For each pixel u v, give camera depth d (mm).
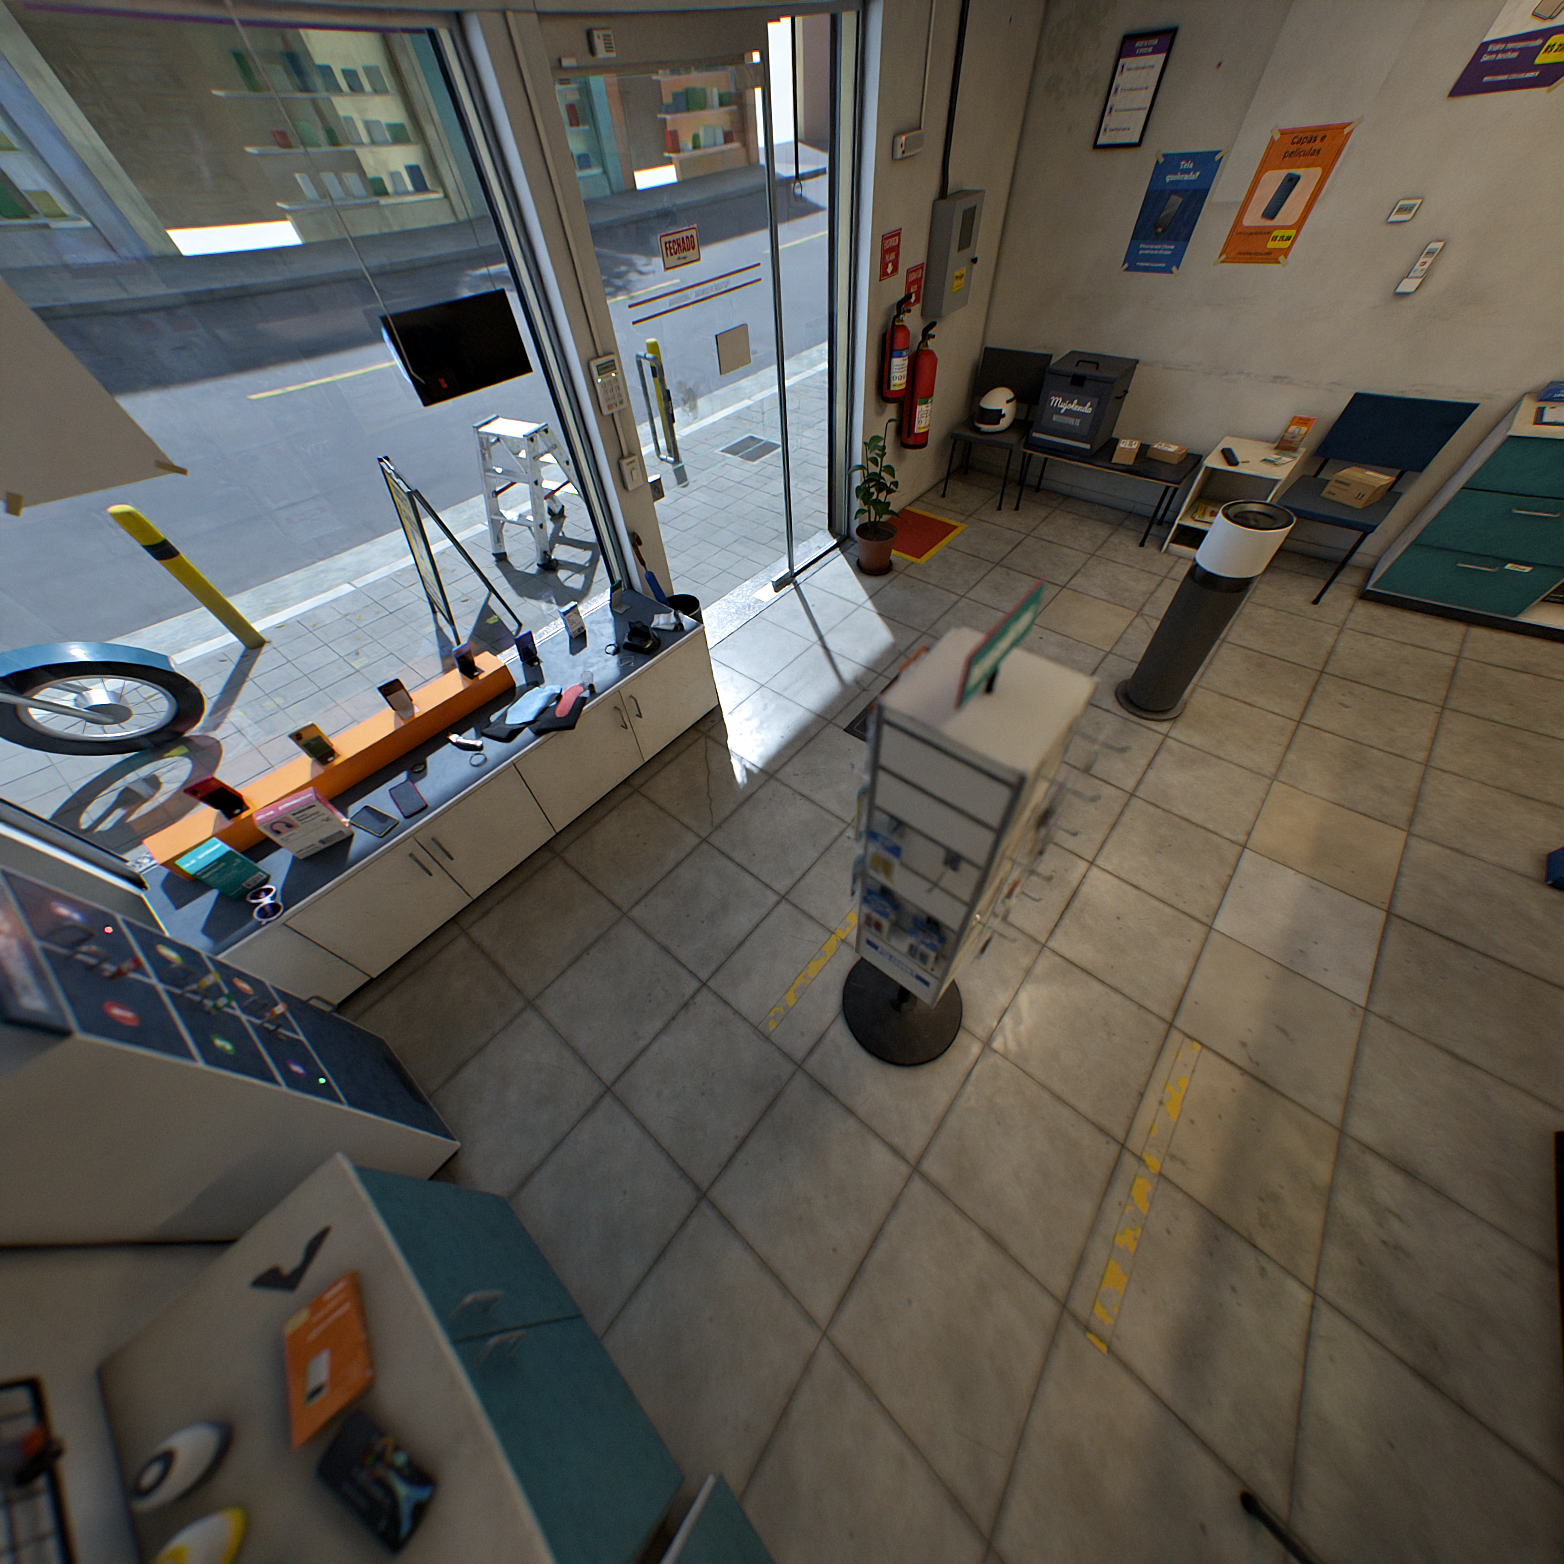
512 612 3606
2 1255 1045
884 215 2959
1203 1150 1816
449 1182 1850
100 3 1320
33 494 1490
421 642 3622
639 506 2623
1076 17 3172
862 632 3497
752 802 2734
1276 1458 1471
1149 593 3617
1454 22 2635
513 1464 959
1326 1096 1900
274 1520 907
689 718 2925
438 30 1729
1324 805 2584
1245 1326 1592
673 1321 1627
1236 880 2375
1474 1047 1985
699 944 2304
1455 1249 1688
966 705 963
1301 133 2949
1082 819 2592
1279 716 2925
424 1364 979
